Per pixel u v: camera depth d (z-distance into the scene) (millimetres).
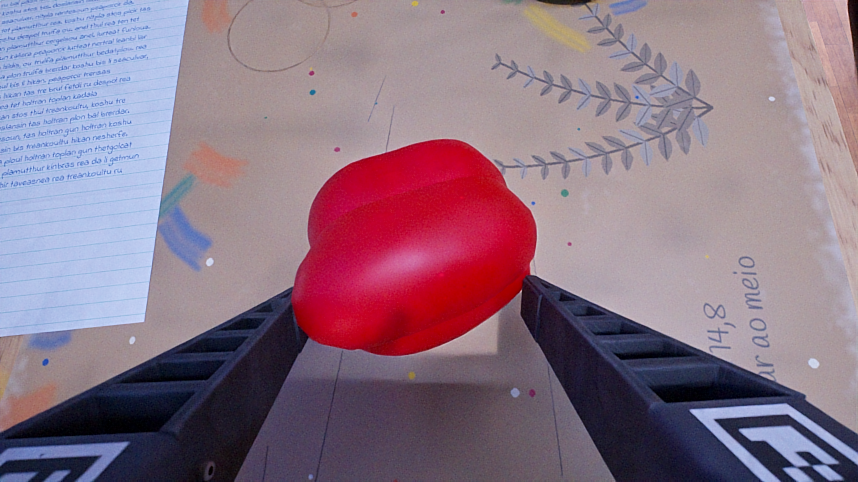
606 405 73
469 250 98
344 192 108
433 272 95
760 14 192
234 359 74
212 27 219
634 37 194
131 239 181
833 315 148
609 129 180
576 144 179
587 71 190
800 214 161
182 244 179
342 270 93
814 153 168
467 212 101
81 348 168
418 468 144
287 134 193
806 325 148
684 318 152
